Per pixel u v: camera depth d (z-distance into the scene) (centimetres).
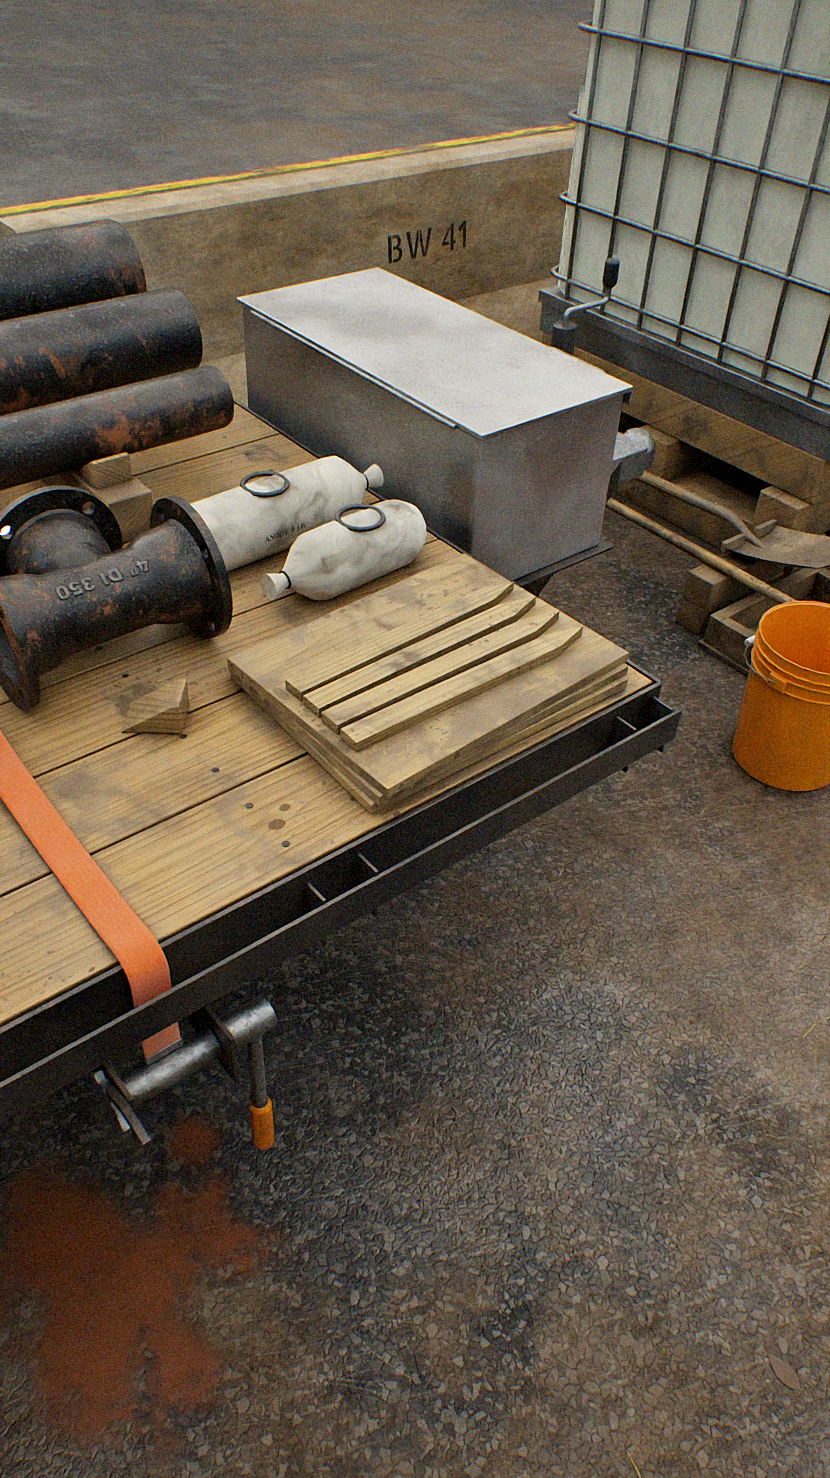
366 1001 219.0
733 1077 209.2
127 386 207.6
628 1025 217.1
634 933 234.8
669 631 320.8
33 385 215.5
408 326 234.5
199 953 139.8
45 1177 189.0
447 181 399.8
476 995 221.1
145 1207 185.7
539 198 429.5
